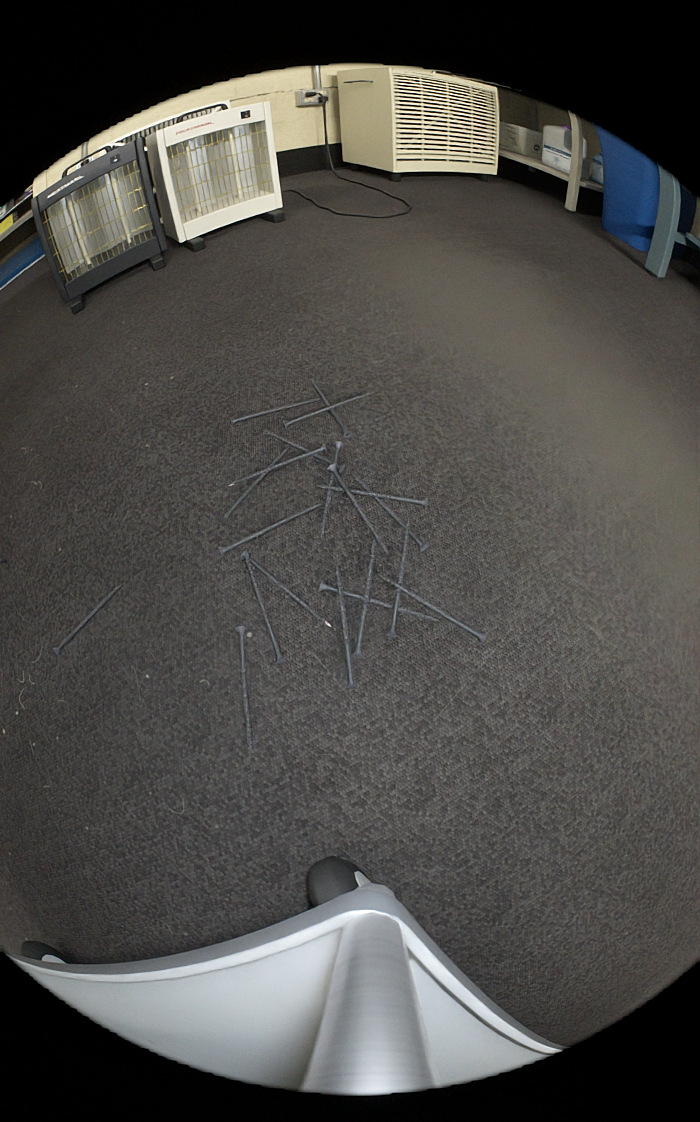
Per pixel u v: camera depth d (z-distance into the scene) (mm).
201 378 496
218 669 356
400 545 394
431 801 310
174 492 427
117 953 237
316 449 427
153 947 248
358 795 314
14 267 1151
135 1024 101
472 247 644
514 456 431
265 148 543
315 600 377
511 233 697
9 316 748
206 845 297
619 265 682
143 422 472
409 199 786
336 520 406
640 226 677
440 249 634
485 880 279
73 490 439
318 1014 127
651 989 158
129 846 292
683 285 707
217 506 417
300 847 297
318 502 414
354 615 371
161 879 281
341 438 444
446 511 406
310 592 380
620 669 341
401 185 860
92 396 505
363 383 476
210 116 362
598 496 411
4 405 537
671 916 224
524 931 253
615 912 246
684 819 274
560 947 239
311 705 343
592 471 423
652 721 319
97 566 398
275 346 512
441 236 665
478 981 234
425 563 387
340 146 907
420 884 282
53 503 434
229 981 136
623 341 530
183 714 341
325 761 325
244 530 406
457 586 378
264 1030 118
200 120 362
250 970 140
